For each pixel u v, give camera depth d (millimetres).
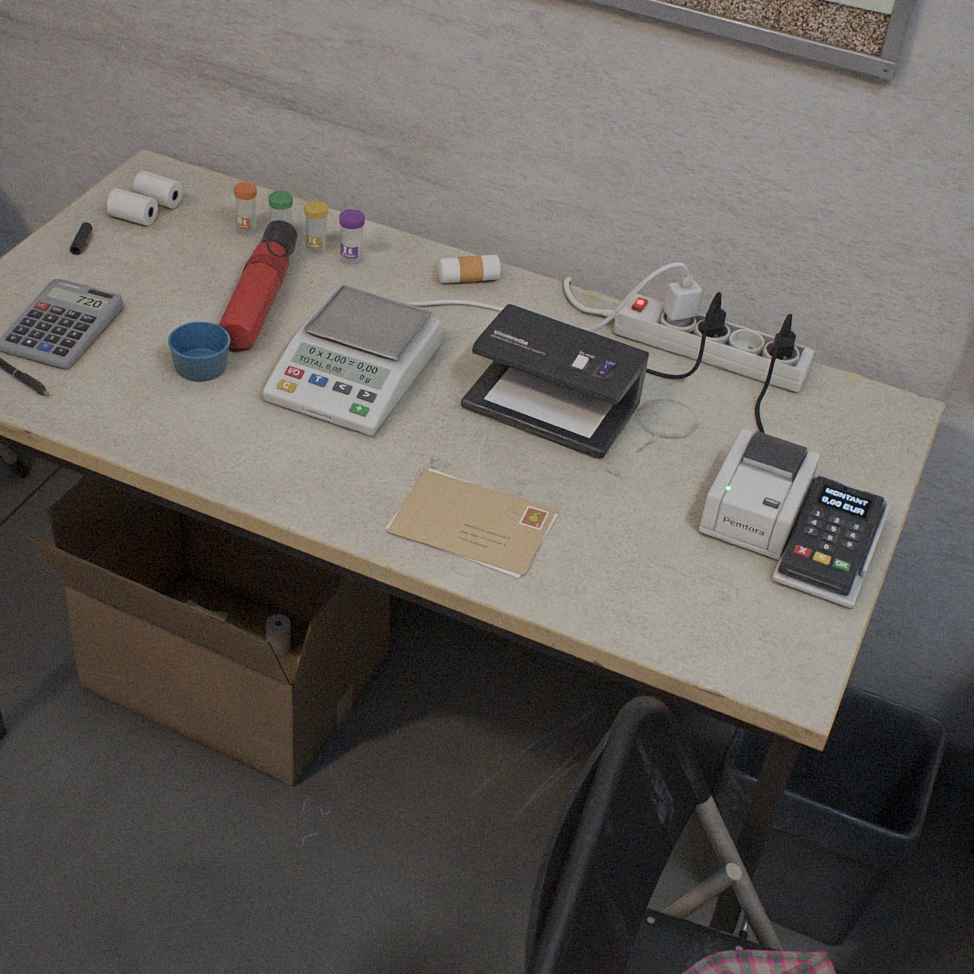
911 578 2197
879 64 1736
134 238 2057
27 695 2394
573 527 1702
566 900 1295
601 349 1806
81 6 2194
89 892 2145
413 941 2126
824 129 1831
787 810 1984
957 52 1709
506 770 2356
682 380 1916
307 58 2084
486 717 2430
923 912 2223
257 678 2166
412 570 1634
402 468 1754
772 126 1857
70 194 2438
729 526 1682
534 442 1806
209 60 2156
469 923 2153
